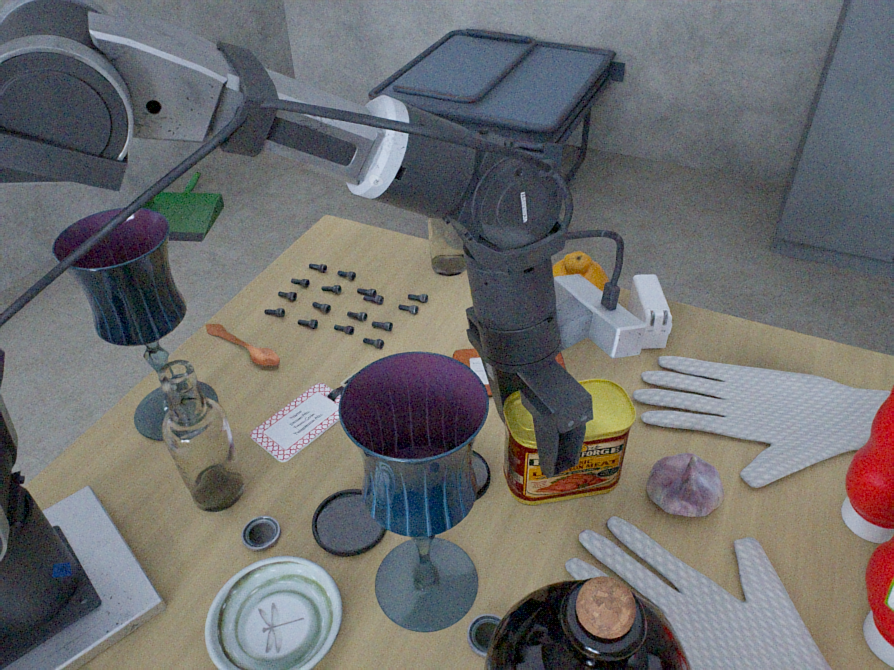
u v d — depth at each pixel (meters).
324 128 0.380
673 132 2.497
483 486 0.616
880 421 0.507
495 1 2.501
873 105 1.778
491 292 0.482
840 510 0.598
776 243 2.118
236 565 0.576
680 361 0.723
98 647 0.519
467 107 2.098
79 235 0.597
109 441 0.678
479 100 2.084
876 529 0.563
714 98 2.371
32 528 0.492
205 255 2.212
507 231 0.446
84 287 0.569
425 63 2.365
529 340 0.501
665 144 2.535
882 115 1.782
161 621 0.542
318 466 0.649
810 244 2.054
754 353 0.744
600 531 0.590
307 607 0.538
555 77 2.246
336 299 0.831
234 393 0.721
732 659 0.501
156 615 0.546
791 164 2.387
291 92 0.375
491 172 0.432
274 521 0.598
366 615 0.541
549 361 0.518
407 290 0.840
